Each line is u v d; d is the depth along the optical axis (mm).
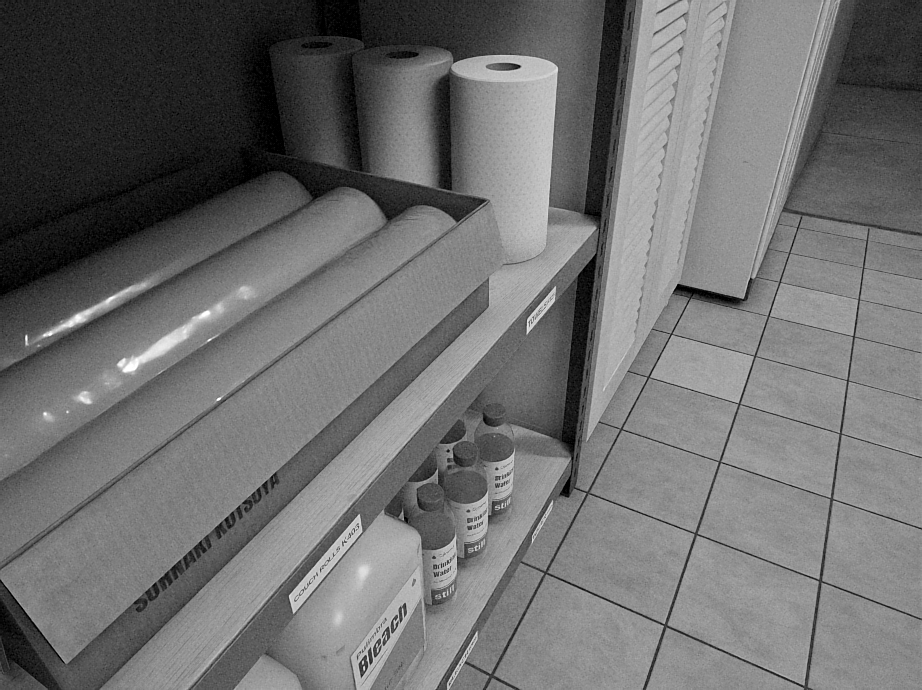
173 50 804
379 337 557
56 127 708
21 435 460
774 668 983
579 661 996
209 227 709
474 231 669
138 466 390
